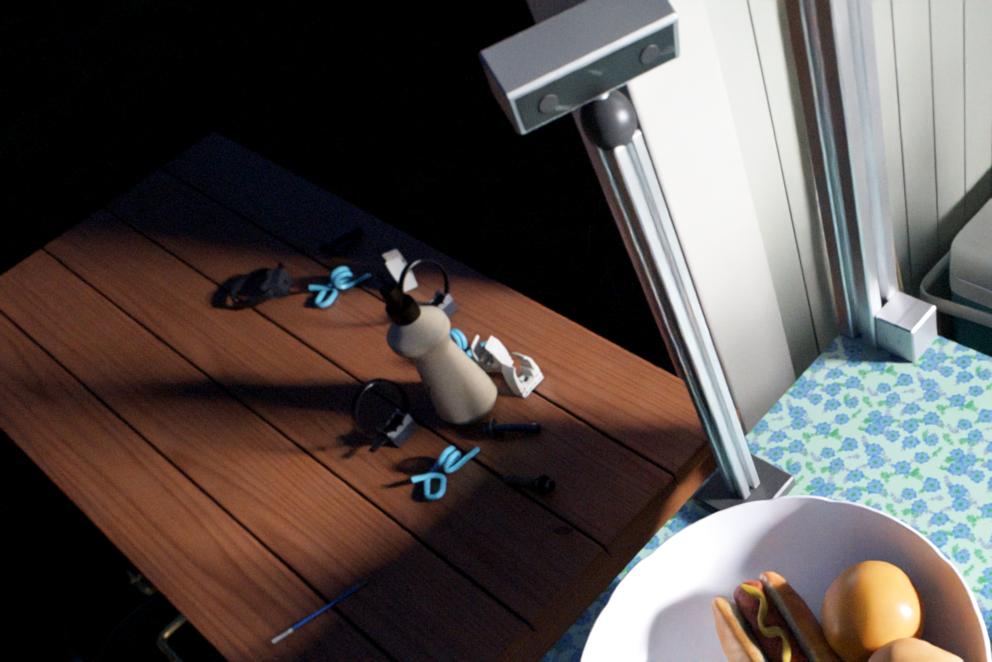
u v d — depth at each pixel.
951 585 0.558
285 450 1.045
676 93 0.872
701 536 0.605
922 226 1.477
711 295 1.055
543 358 1.059
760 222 1.152
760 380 1.218
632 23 0.400
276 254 1.251
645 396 1.002
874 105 0.604
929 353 0.755
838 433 0.725
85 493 1.060
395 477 0.996
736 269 1.068
